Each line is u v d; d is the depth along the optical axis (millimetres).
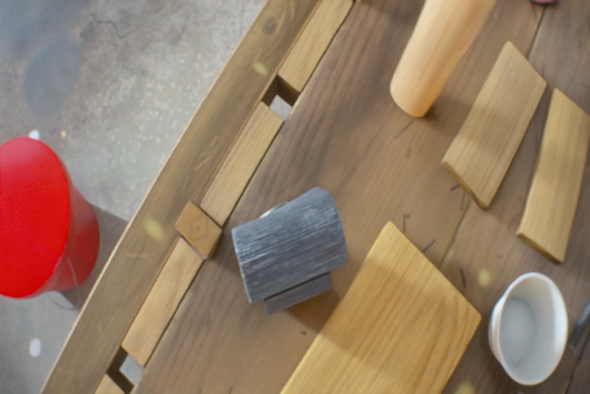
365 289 330
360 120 371
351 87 375
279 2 387
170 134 1264
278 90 402
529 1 394
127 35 1313
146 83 1288
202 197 360
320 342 324
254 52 379
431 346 324
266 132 368
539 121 374
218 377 337
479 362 340
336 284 350
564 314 308
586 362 339
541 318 331
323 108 372
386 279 332
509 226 358
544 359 314
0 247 919
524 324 340
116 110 1274
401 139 369
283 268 231
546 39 388
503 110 362
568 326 345
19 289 905
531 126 373
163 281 348
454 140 363
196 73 1294
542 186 352
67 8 1329
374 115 372
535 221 347
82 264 1094
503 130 359
